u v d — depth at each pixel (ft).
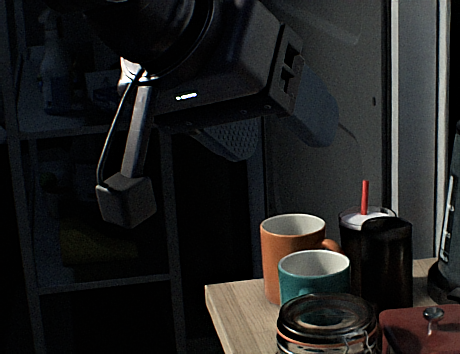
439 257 4.012
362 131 4.873
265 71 1.852
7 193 11.500
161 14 1.754
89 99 8.554
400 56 4.380
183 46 1.806
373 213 4.116
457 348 3.154
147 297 11.132
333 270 3.715
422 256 4.740
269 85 1.865
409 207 4.636
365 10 4.610
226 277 9.885
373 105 4.644
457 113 5.830
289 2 6.127
